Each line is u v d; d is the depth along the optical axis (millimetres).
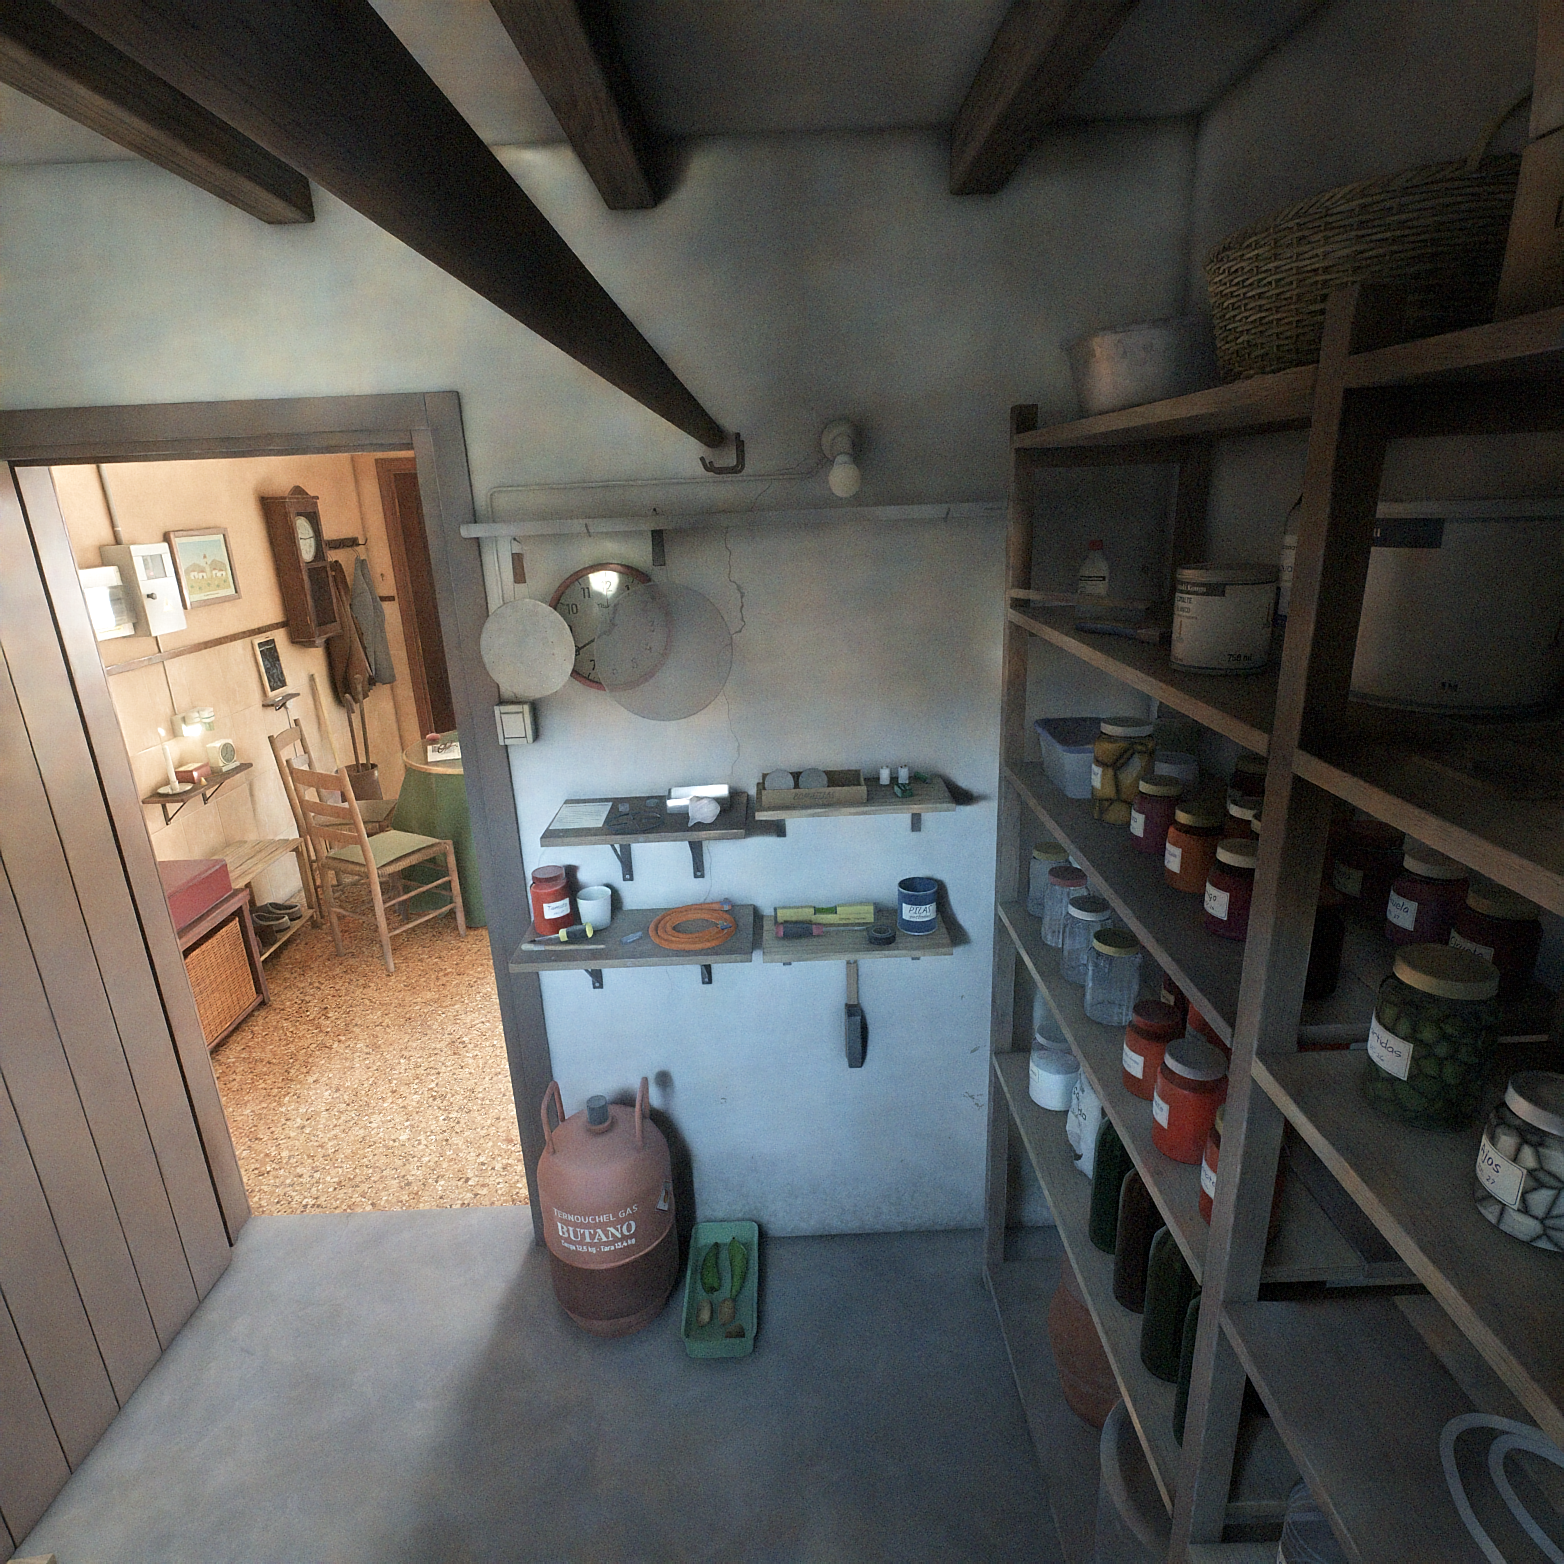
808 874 2069
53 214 1656
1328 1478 783
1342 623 739
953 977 2154
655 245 1683
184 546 3871
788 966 2140
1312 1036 904
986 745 1982
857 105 1528
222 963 3357
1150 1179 1126
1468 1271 620
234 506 4276
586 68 1111
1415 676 854
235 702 4219
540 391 1756
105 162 1633
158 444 1777
